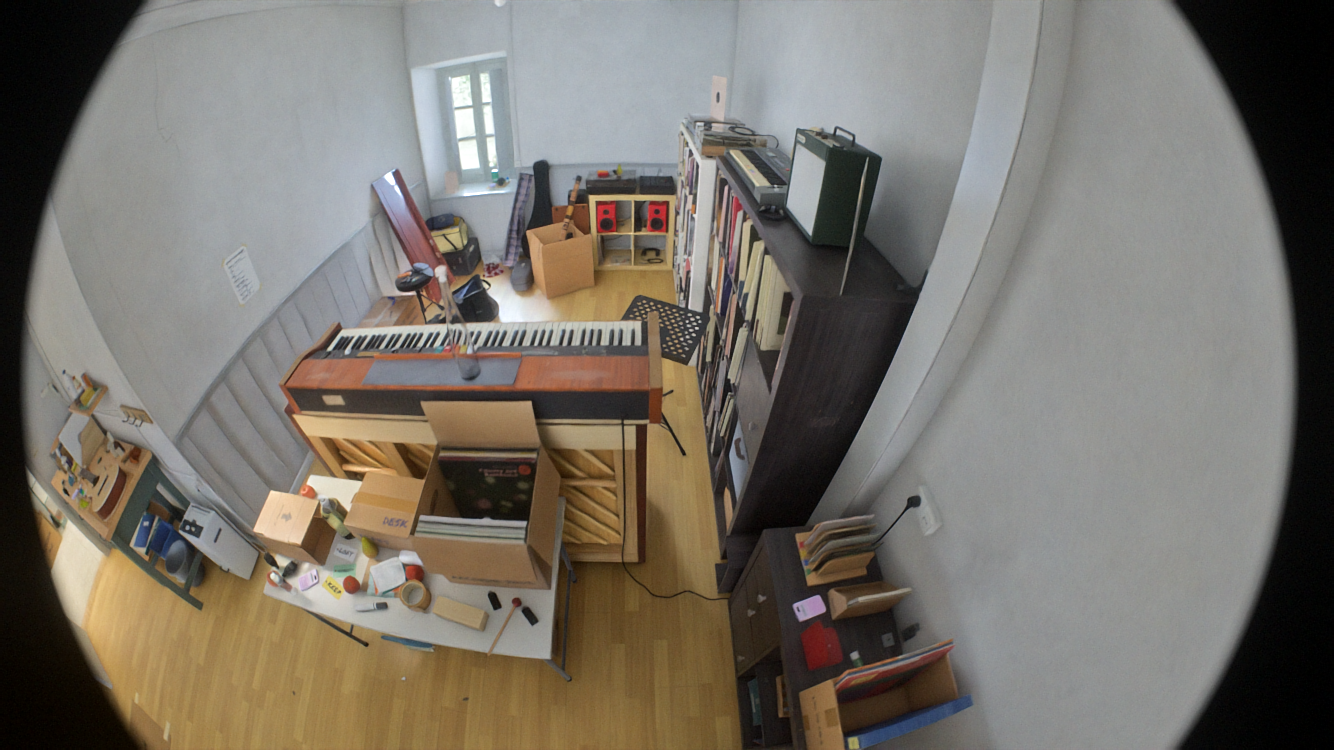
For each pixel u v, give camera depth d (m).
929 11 0.758
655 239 4.436
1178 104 0.188
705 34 3.013
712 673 1.610
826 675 0.982
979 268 0.741
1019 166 0.576
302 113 1.815
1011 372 0.746
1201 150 0.178
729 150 2.045
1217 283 0.213
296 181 1.952
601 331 1.423
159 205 0.899
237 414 1.615
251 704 1.044
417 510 1.035
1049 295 0.617
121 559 1.198
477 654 1.601
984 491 0.816
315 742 1.048
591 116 3.530
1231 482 0.180
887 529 1.254
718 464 2.292
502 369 1.194
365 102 2.490
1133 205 0.364
